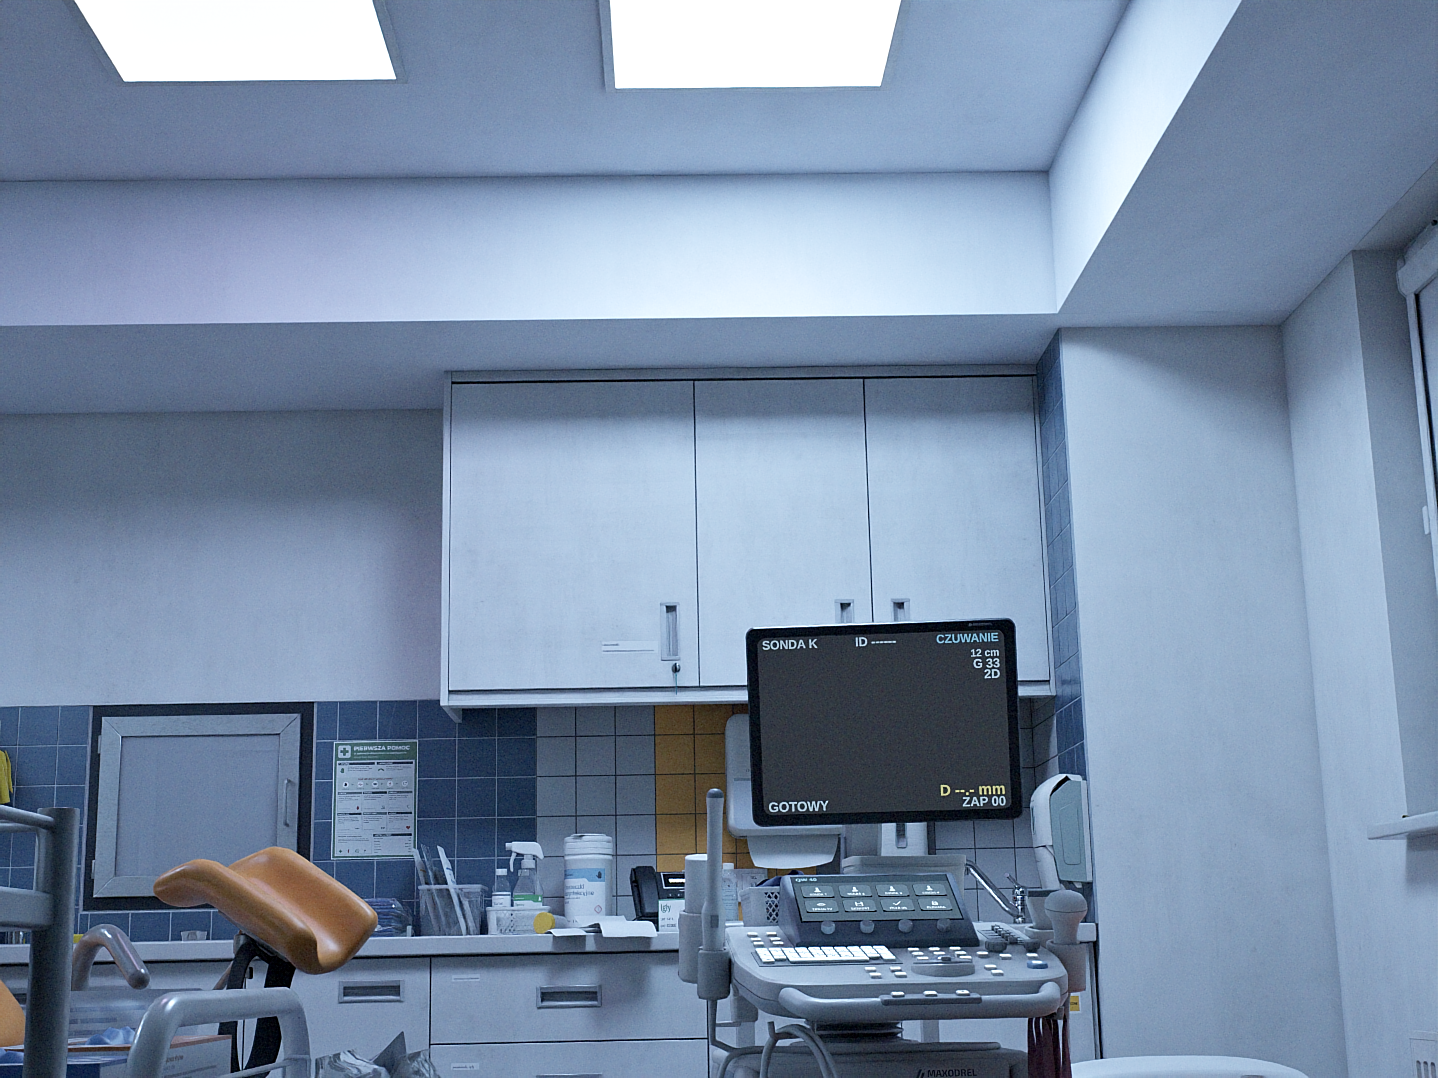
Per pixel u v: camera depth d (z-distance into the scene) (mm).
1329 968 4204
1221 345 4514
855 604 4633
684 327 4460
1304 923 4224
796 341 4576
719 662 4595
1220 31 3105
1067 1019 2936
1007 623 3048
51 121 4128
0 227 4406
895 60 3903
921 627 3060
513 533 4653
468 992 4171
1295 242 4009
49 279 4381
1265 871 4247
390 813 4816
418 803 4825
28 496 4984
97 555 4954
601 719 4881
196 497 4993
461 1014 4161
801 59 3894
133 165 4359
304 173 4421
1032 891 3062
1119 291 4280
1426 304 3882
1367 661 4005
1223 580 4390
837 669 3073
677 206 4454
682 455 4706
